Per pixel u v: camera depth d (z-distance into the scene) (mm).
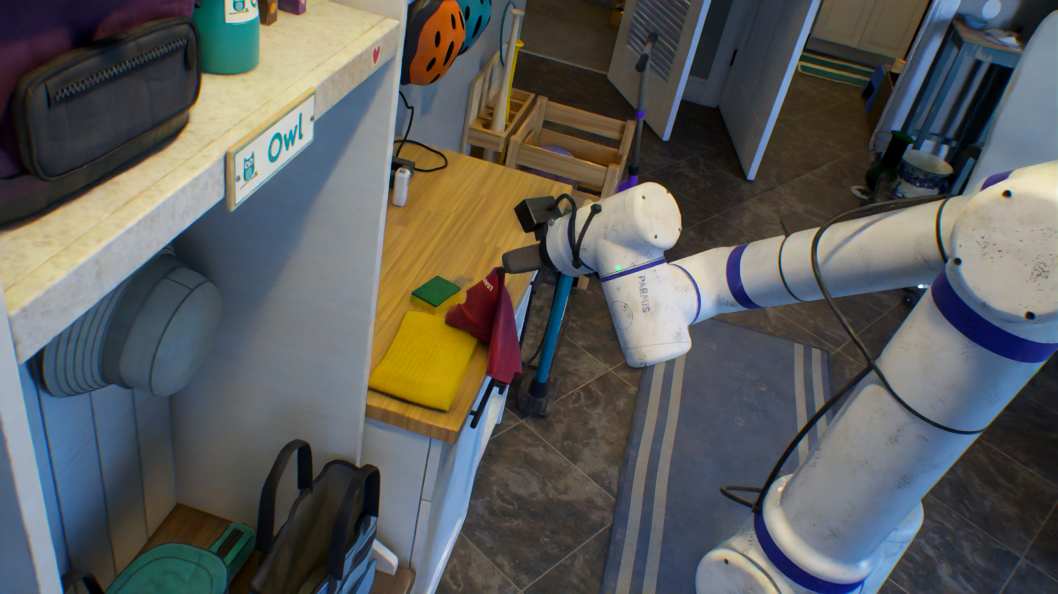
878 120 4916
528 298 2285
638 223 1198
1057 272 752
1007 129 2944
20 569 590
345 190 1120
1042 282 764
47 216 567
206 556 1036
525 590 2094
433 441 1392
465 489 2000
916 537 2479
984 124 4318
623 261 1236
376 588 1498
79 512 1246
